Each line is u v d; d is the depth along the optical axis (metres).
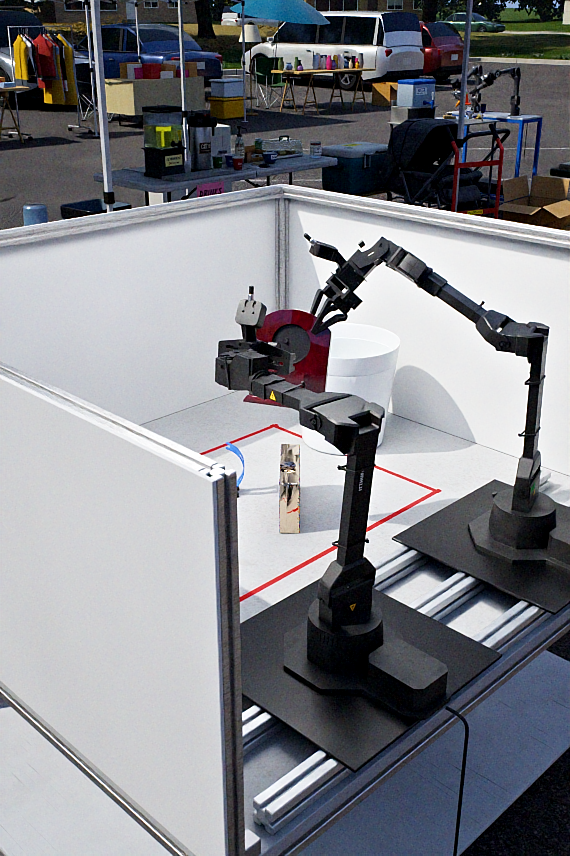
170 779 1.261
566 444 2.295
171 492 1.058
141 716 1.269
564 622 1.827
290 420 2.632
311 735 1.419
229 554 1.055
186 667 1.146
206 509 1.018
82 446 1.172
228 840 1.210
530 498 1.875
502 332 1.781
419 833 1.950
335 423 1.379
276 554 1.981
